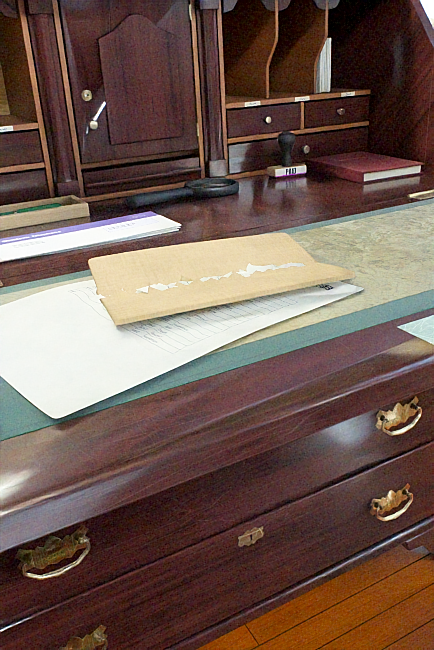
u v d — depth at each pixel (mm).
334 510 981
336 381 388
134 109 895
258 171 1029
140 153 927
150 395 384
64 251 680
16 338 469
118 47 855
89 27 832
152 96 902
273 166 1005
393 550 1243
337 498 974
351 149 1114
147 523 800
